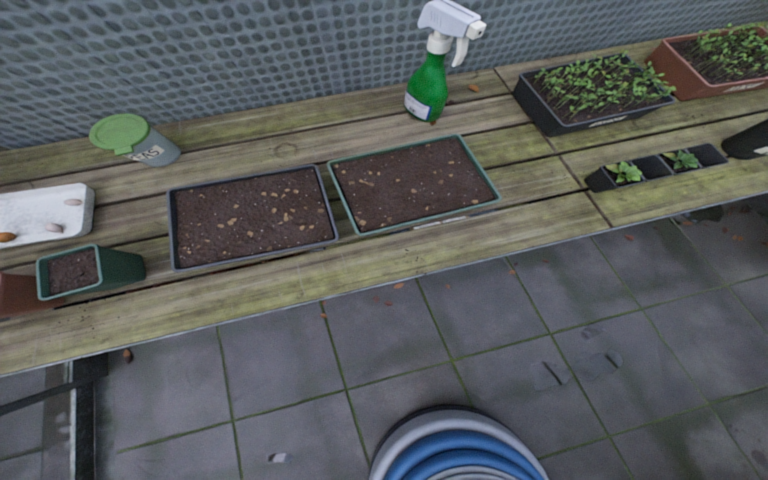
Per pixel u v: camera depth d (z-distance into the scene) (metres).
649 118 0.509
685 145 0.487
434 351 1.058
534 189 0.452
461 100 0.522
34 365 0.351
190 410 0.982
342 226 0.425
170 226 0.369
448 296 1.136
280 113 0.505
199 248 0.363
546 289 1.150
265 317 1.099
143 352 1.049
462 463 0.746
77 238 0.414
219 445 0.945
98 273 0.320
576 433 0.967
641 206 0.442
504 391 1.012
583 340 1.078
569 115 0.457
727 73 0.497
